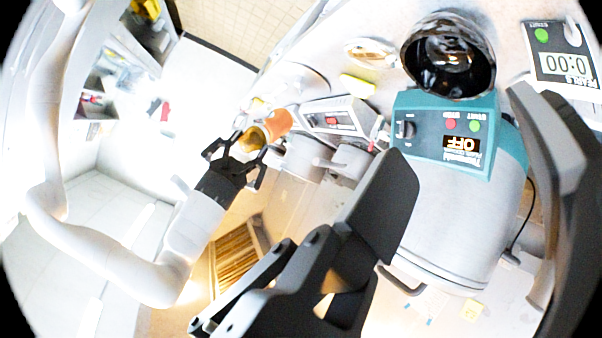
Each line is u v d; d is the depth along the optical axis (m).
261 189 2.117
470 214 0.214
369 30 0.250
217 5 1.403
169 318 0.792
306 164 0.954
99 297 0.583
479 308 0.329
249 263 1.455
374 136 0.424
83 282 0.558
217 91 2.653
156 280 0.176
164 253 0.244
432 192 0.266
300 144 0.973
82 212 1.086
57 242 0.101
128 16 1.186
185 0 1.350
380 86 0.402
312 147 0.955
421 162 0.304
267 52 2.188
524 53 0.096
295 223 1.491
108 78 1.503
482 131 0.192
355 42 0.271
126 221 1.583
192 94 2.489
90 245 0.144
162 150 2.340
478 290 0.190
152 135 2.323
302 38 0.357
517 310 0.202
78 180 1.364
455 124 0.231
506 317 0.224
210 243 1.895
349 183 1.122
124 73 1.652
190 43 2.267
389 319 0.586
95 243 0.153
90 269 0.712
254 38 1.929
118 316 0.600
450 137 0.243
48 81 0.080
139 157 2.275
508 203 0.191
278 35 1.716
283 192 1.881
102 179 1.846
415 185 0.065
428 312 0.478
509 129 0.197
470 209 0.216
